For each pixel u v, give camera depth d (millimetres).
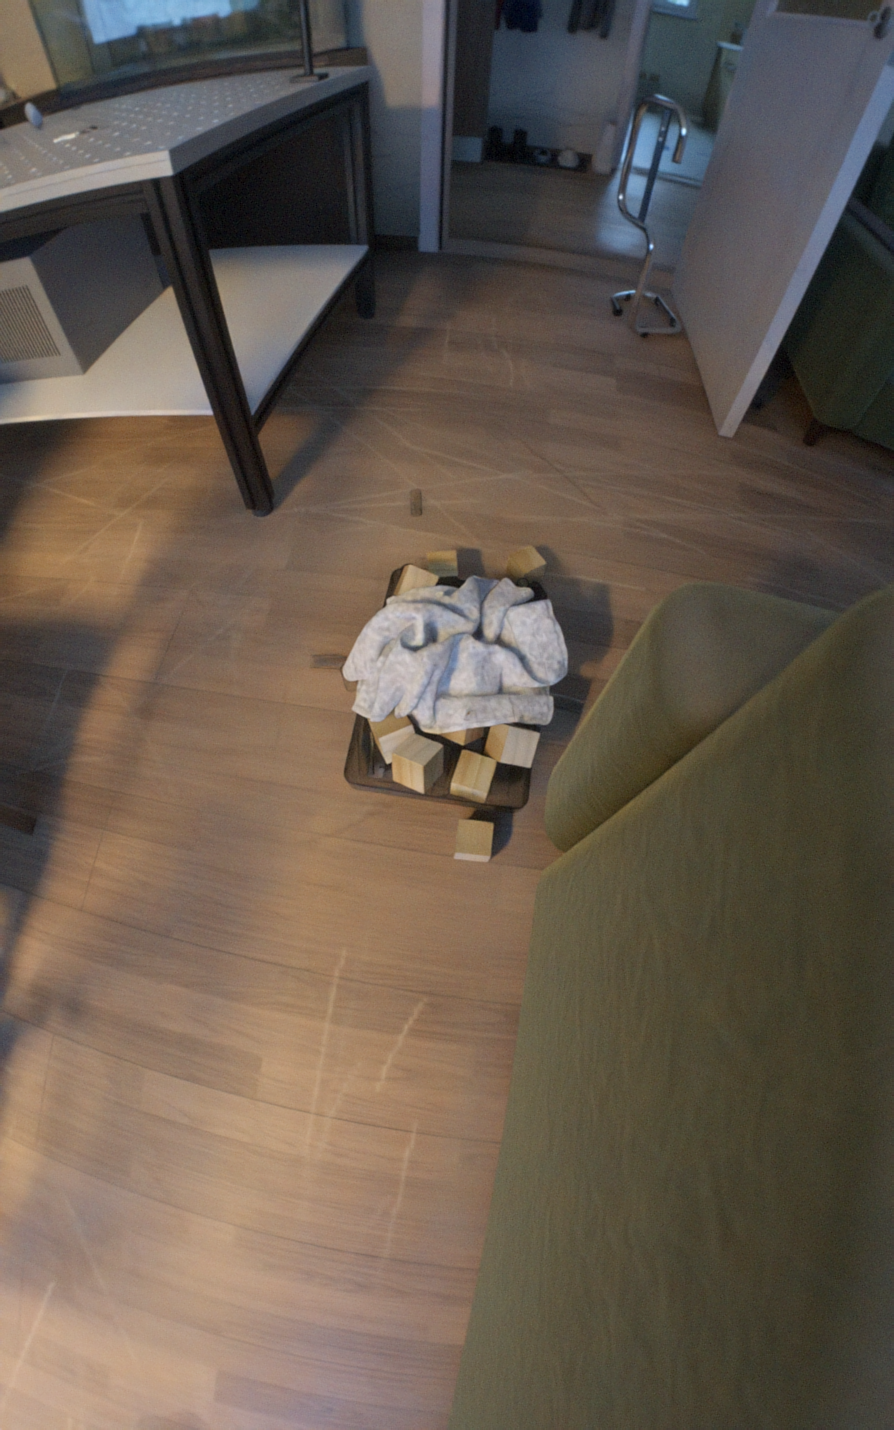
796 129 695
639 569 1054
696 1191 163
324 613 984
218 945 758
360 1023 726
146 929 758
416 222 1532
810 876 155
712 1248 139
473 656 756
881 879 126
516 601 799
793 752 178
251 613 980
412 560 1037
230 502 1090
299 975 748
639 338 1428
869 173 916
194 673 929
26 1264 520
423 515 1084
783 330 940
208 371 751
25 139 633
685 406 1293
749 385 1089
